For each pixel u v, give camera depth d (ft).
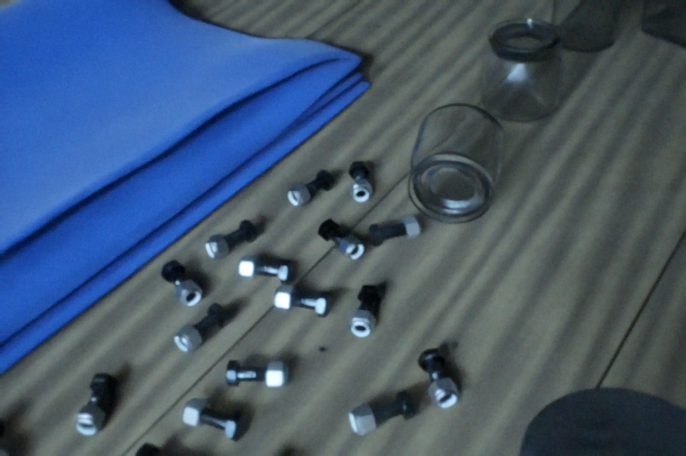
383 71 4.173
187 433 2.551
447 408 2.585
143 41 4.169
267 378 2.630
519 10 4.625
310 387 2.668
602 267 3.038
